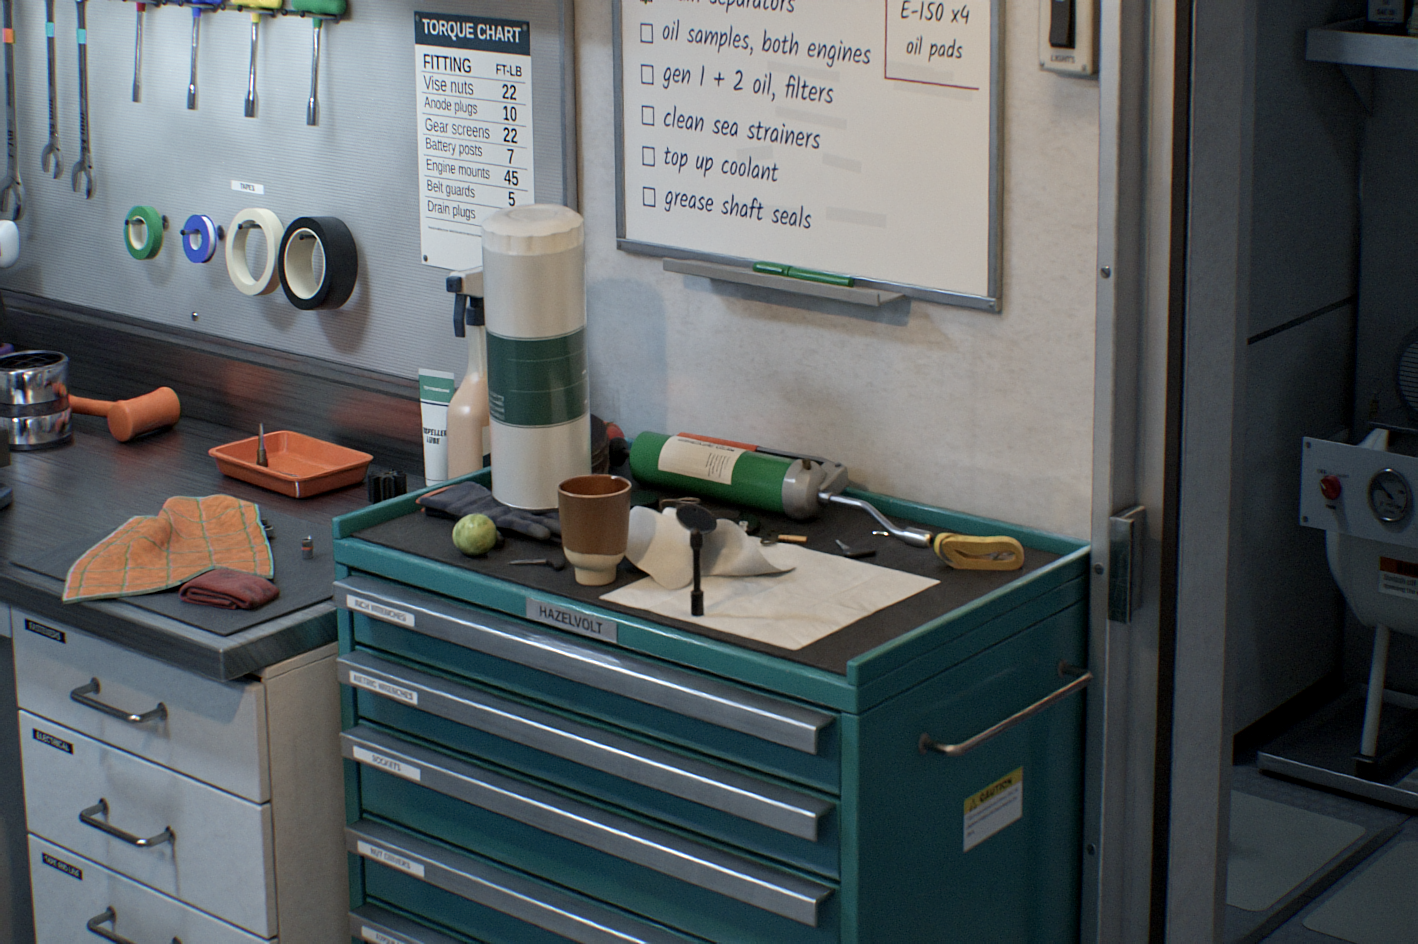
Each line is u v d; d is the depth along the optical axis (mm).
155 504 3418
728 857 2642
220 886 3041
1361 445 4954
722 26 3059
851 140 2963
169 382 3852
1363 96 5123
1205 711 2864
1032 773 2774
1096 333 2742
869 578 2787
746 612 2691
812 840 2577
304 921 3038
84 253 3935
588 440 2973
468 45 3322
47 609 3101
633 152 3184
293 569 3142
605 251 3253
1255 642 5137
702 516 2656
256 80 3606
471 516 2872
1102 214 2713
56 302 3999
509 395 2923
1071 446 2847
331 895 3067
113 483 3513
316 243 3580
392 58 3420
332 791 3048
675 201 3153
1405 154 5137
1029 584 2720
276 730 2967
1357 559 4882
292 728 2986
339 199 3534
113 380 3943
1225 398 2807
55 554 3211
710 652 2616
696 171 3123
